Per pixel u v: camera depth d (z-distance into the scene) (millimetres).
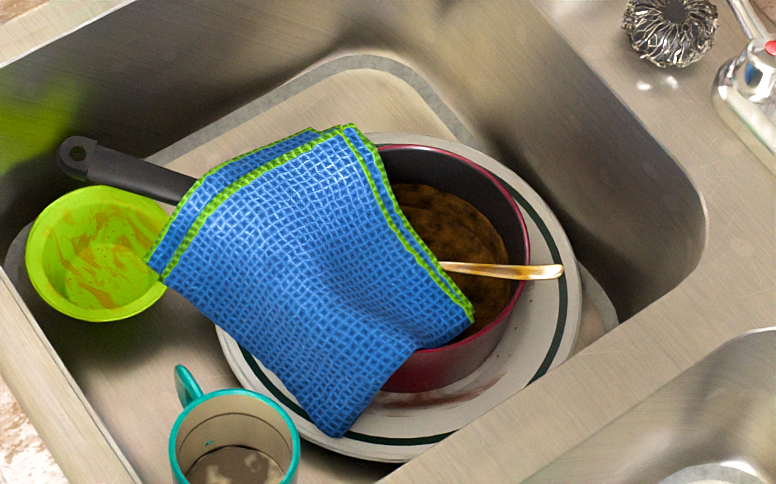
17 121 1129
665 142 1065
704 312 993
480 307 1171
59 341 1155
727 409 1064
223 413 1065
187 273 1127
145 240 1187
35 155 1167
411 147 1162
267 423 1064
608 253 1176
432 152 1162
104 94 1168
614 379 964
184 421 1033
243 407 1058
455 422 1110
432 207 1212
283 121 1275
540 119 1182
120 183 1121
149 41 1158
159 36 1161
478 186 1165
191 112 1246
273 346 1109
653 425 1010
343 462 1114
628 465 1042
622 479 1059
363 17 1283
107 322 1169
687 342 980
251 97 1271
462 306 1120
